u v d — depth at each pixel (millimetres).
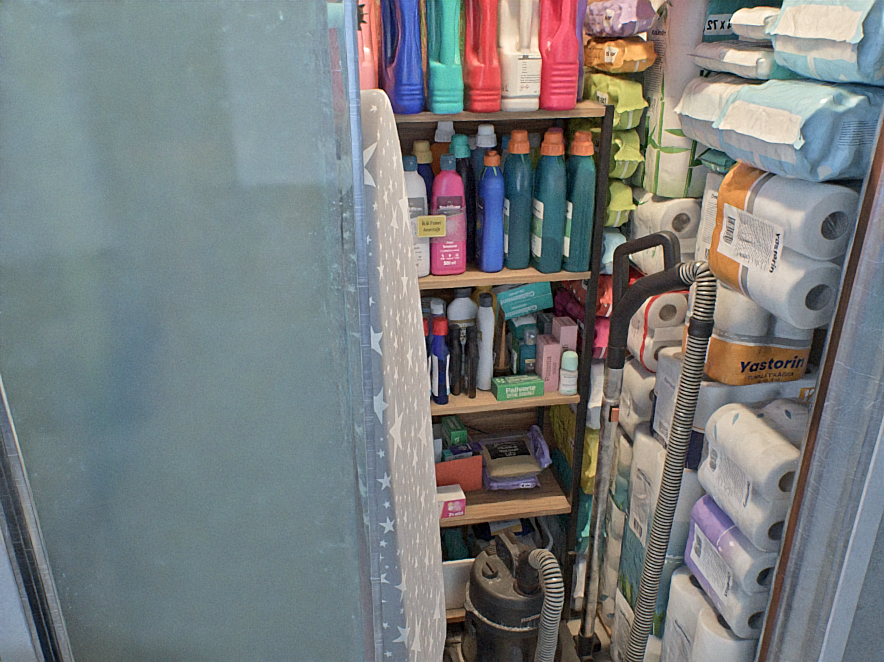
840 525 1105
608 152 1562
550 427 2238
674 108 1494
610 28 1530
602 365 1816
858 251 1059
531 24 1448
